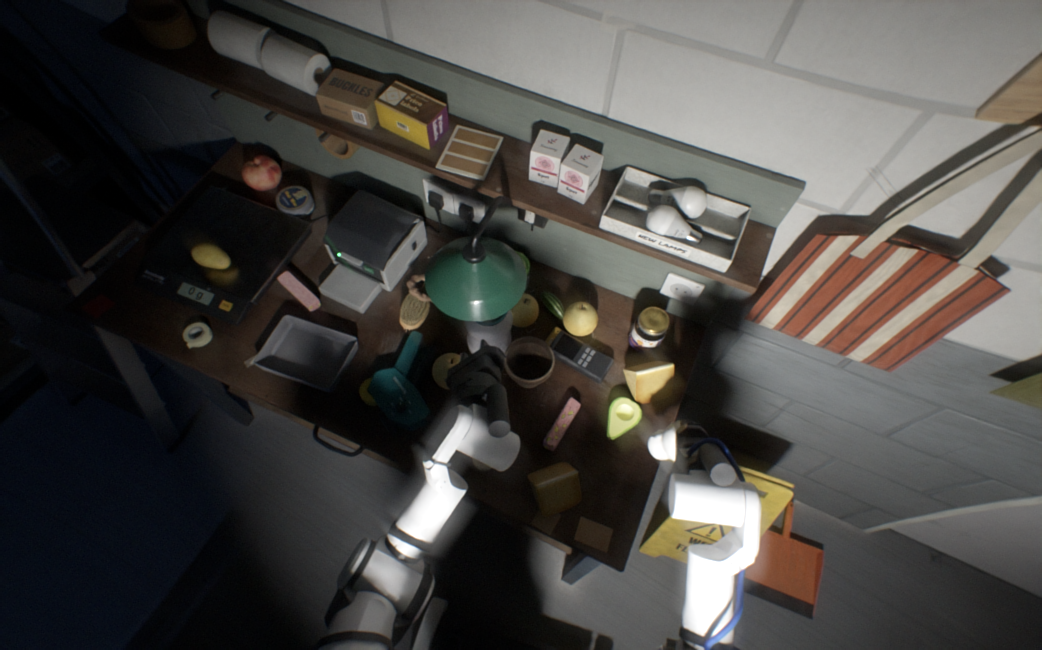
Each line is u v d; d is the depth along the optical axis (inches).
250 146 65.83
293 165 64.76
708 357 62.72
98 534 79.75
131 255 58.50
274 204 62.11
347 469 84.20
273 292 57.00
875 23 30.83
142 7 49.44
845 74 33.18
